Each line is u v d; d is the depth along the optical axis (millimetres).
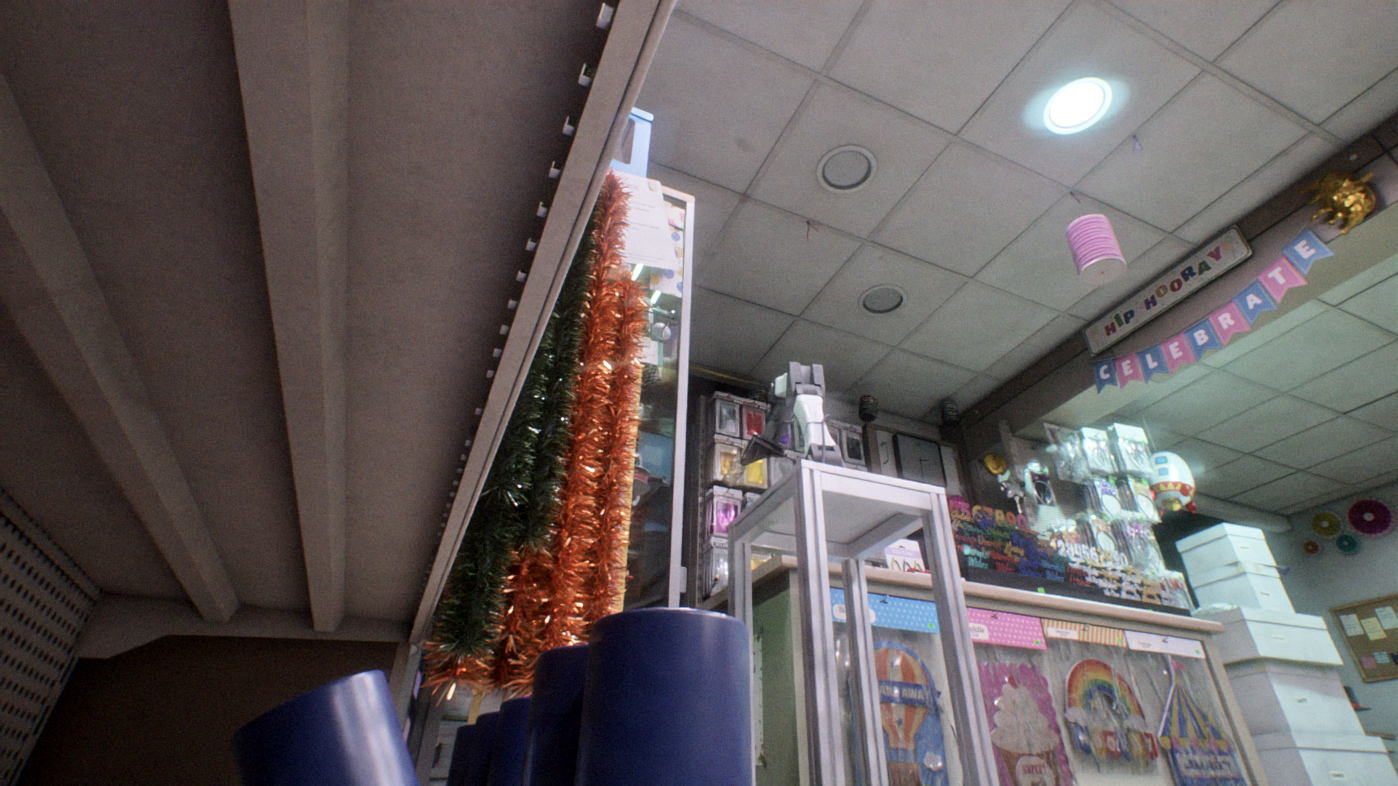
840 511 1483
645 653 198
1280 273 2751
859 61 2355
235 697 836
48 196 308
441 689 952
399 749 262
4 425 483
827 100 2477
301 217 294
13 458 524
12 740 689
